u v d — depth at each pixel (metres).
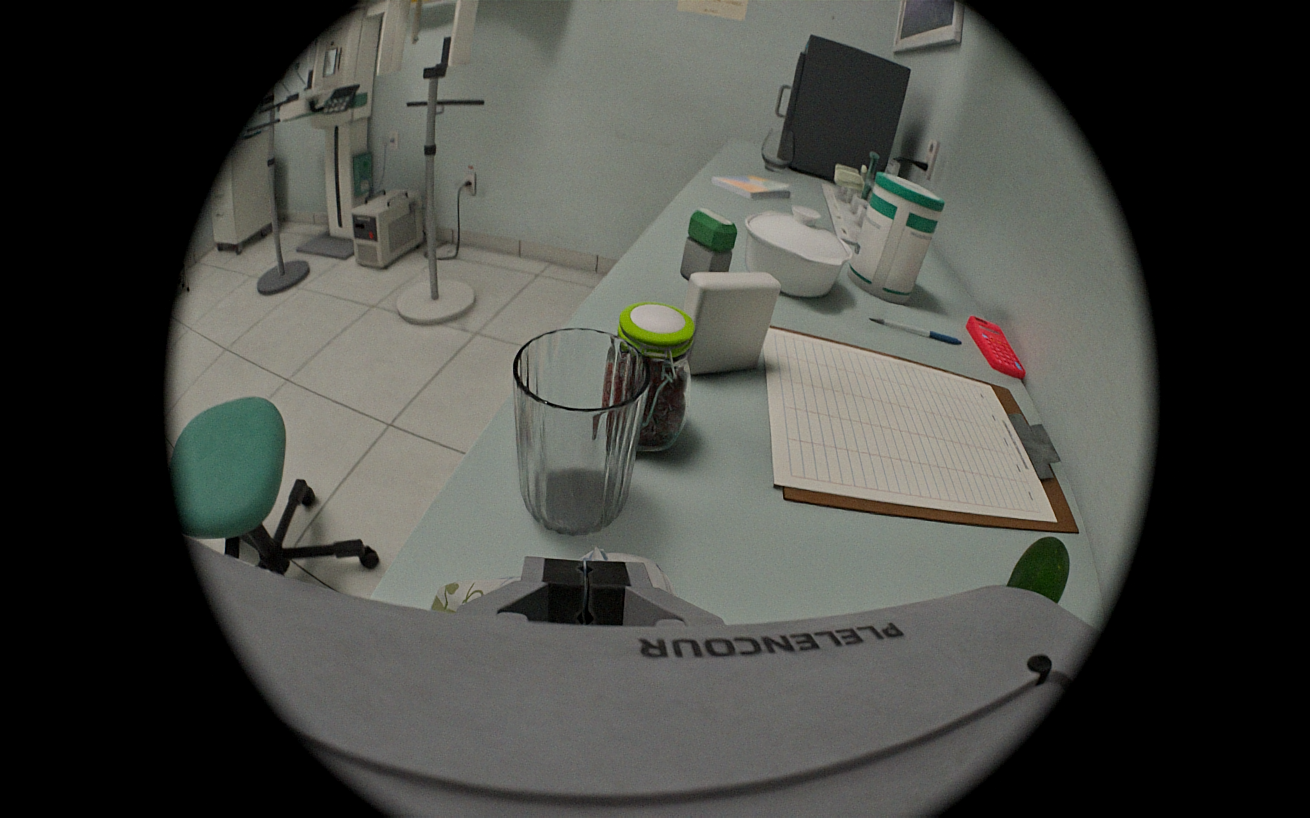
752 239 0.562
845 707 0.052
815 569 0.281
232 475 0.647
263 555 0.850
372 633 0.055
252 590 0.052
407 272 2.268
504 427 0.333
